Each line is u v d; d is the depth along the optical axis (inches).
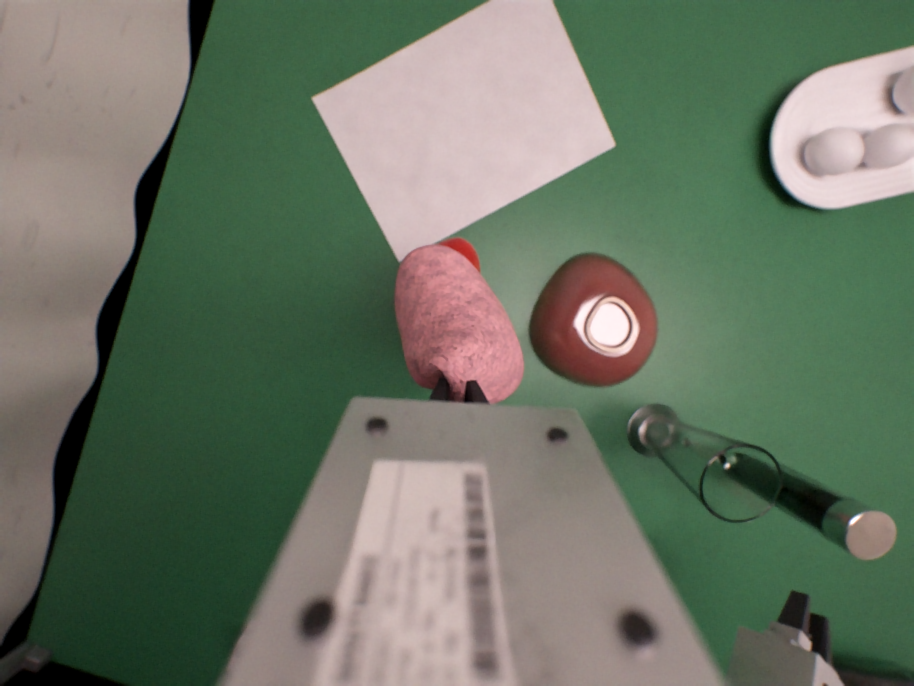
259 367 18.60
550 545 3.02
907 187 17.07
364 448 3.91
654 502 19.79
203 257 17.92
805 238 18.27
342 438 4.03
